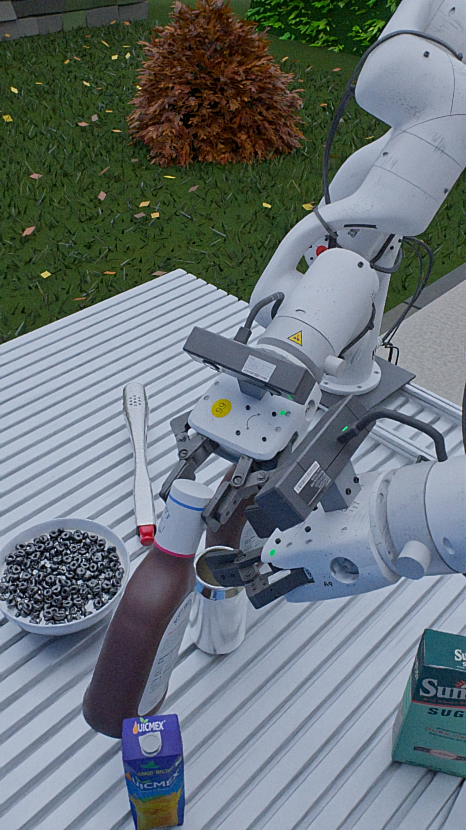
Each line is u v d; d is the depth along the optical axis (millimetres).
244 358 645
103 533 905
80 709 793
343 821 706
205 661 834
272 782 731
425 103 731
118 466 1082
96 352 1313
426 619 890
